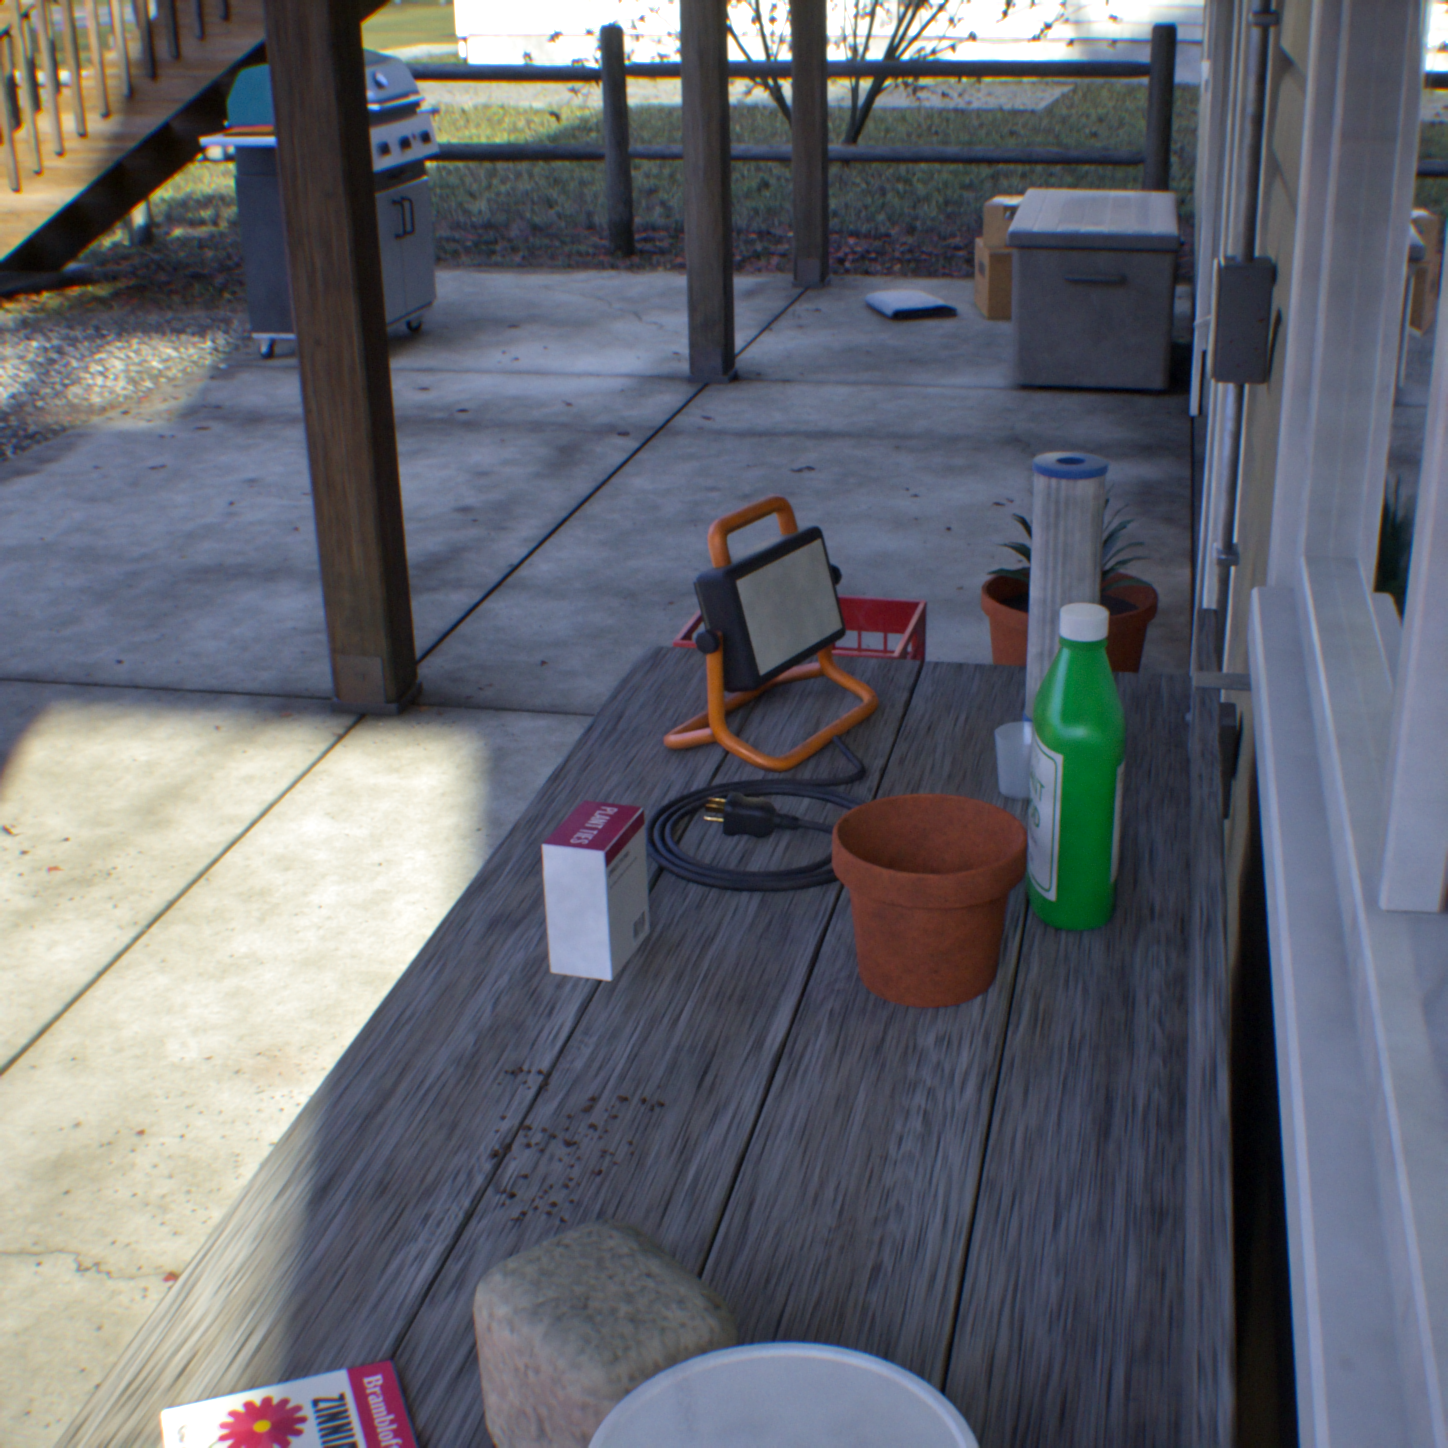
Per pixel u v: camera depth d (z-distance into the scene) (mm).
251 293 7271
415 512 5467
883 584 4862
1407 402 1513
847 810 1603
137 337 7894
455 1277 1051
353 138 3647
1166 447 6118
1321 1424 723
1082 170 12721
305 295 3737
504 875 1496
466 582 4888
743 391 6840
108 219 9270
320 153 3619
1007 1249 1074
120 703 4144
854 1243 1080
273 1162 1149
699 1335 849
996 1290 1042
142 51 7943
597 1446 753
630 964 1369
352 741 3948
